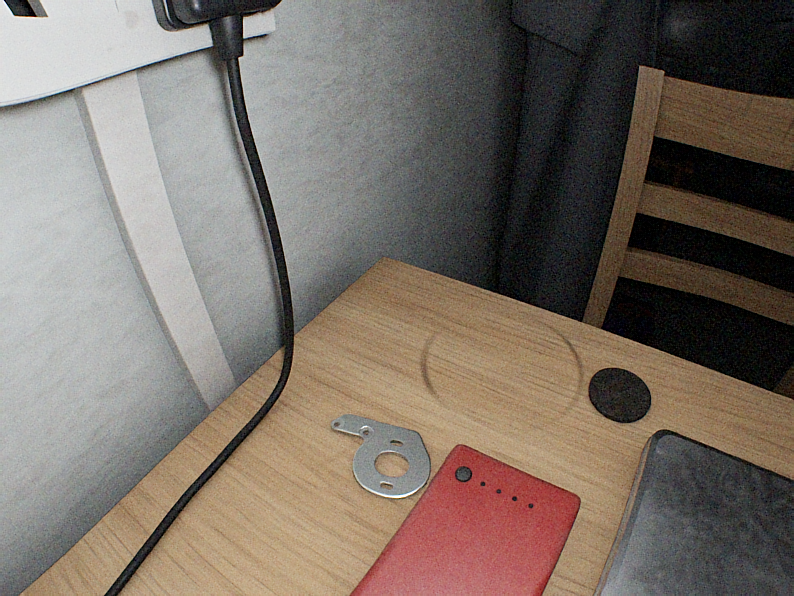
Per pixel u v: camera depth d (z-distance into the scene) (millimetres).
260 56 208
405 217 416
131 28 114
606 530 172
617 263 561
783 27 2054
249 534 178
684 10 2273
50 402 161
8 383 141
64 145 137
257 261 264
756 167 2267
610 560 150
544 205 654
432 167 432
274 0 135
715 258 1650
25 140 123
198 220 214
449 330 284
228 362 268
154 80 162
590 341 271
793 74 2242
